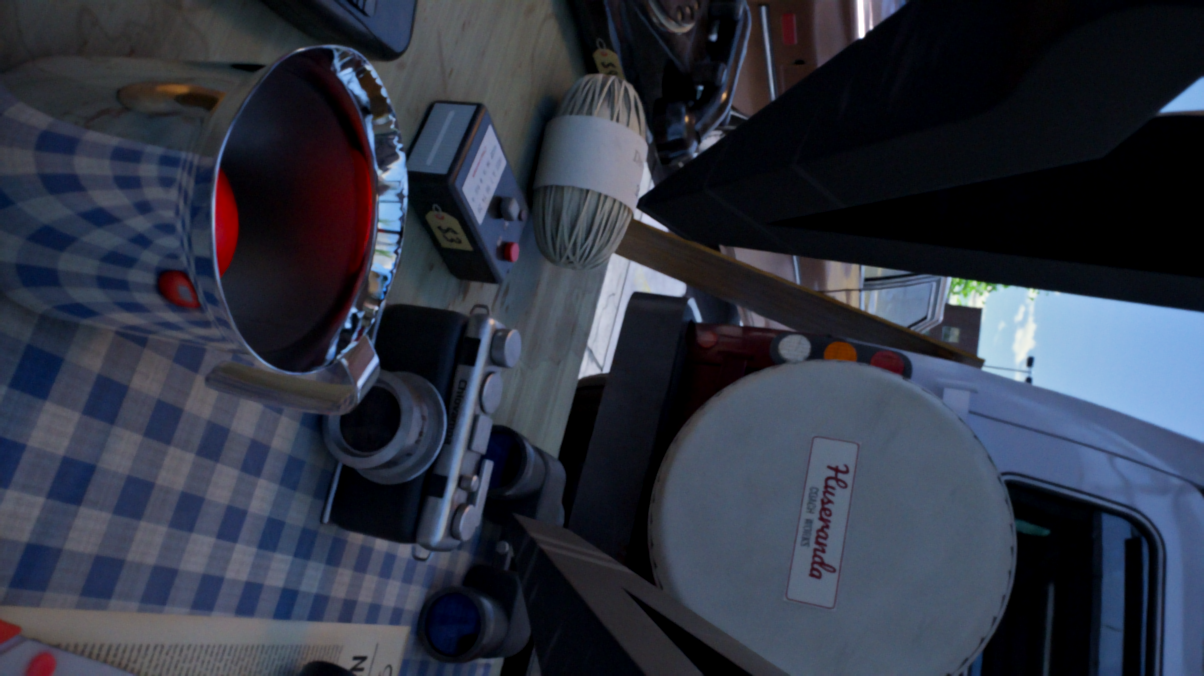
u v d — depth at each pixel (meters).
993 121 0.070
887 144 0.079
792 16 2.900
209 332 0.264
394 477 0.473
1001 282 0.101
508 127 0.638
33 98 0.265
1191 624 1.806
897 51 0.082
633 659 0.081
